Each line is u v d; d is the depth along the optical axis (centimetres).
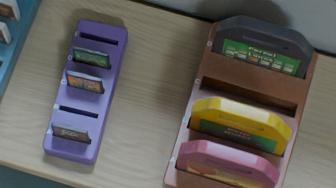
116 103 55.6
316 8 52.8
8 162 54.4
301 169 54.6
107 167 54.4
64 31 57.0
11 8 53.9
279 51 51.4
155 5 59.0
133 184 54.1
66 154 53.2
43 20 57.2
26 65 56.3
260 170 47.5
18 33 55.2
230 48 53.3
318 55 56.9
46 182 65.7
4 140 54.8
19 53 56.2
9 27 55.3
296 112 53.4
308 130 55.3
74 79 53.2
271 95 53.7
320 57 56.8
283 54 51.6
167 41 56.9
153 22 57.3
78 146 53.3
